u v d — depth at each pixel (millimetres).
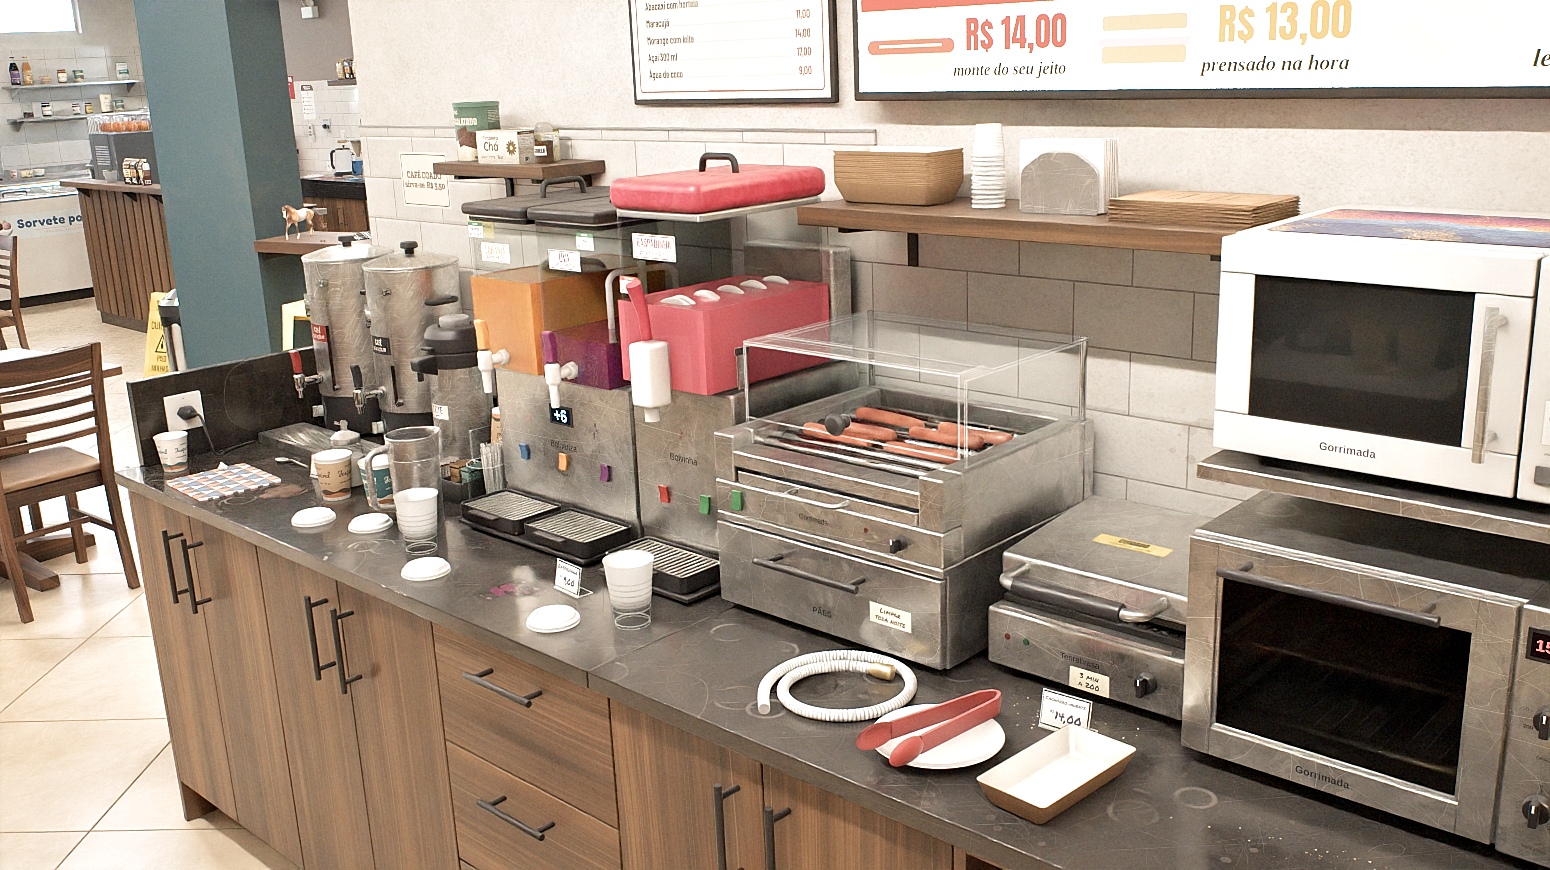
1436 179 1756
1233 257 1567
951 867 1637
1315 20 1756
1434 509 1455
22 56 13429
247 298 6336
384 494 2813
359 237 6072
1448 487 1459
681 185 2148
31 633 4595
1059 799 1568
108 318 10347
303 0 11720
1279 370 1567
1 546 4647
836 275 2389
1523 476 1404
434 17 3141
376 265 3073
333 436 2945
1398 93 1708
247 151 6125
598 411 2503
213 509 2853
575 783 2153
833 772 1716
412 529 2519
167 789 3552
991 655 1959
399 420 3148
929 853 1657
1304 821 1562
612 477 2518
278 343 6381
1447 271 1411
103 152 9911
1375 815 1567
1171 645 1788
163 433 3160
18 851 3287
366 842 2716
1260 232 1579
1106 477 2182
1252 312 1566
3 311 8255
